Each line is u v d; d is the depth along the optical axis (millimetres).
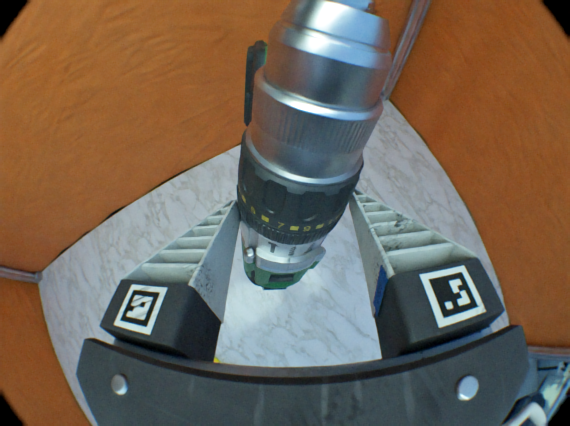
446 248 65
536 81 187
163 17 238
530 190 347
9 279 370
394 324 54
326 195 77
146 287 66
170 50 313
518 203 406
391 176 679
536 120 245
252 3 296
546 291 312
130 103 370
